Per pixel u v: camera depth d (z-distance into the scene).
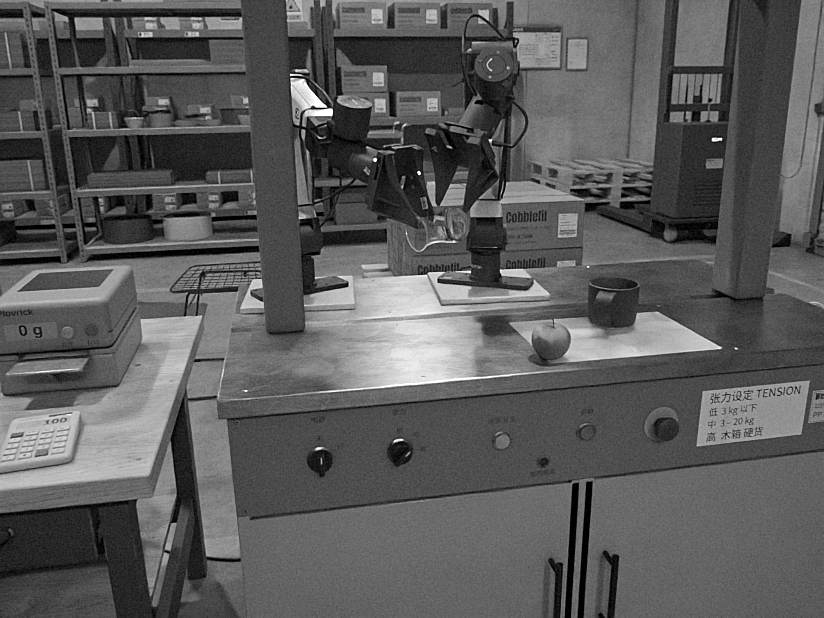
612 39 7.653
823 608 1.339
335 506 1.080
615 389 1.116
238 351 1.170
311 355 1.148
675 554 1.232
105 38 6.198
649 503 1.190
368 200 1.122
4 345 1.202
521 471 1.125
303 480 1.057
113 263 5.162
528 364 1.096
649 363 1.097
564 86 7.697
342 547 1.102
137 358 1.400
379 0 7.102
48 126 5.256
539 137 7.802
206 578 1.764
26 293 1.246
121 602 1.077
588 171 6.896
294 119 1.305
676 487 1.192
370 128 7.435
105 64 6.796
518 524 1.152
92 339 1.227
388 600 1.146
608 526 1.188
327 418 1.037
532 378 1.065
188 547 1.593
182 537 1.546
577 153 7.935
